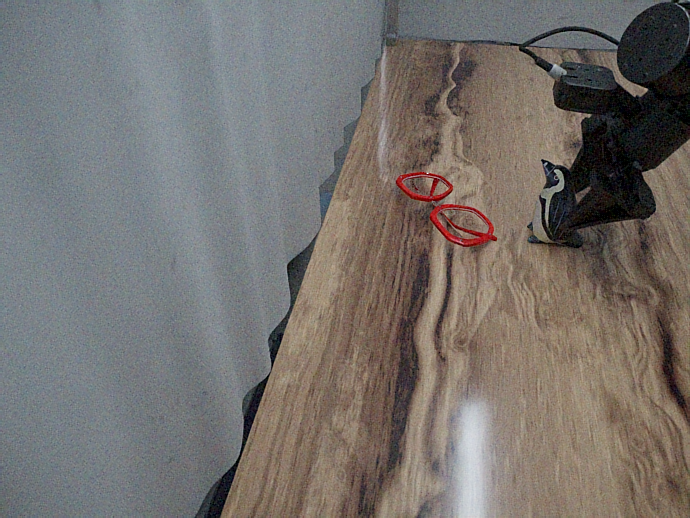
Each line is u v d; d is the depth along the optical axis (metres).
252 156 0.413
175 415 0.340
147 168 0.255
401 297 0.564
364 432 0.450
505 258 0.606
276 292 0.514
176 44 0.285
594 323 0.535
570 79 0.501
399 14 1.083
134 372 0.290
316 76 0.620
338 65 0.705
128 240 0.259
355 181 0.720
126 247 0.259
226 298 0.403
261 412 0.465
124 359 0.280
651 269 0.592
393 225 0.651
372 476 0.422
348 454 0.436
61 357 0.230
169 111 0.285
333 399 0.474
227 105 0.338
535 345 0.516
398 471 0.425
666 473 0.421
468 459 0.432
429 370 0.496
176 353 0.322
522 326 0.533
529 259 0.605
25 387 0.204
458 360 0.504
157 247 0.279
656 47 0.440
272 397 0.476
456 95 0.904
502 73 0.968
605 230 0.641
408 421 0.457
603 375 0.490
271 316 0.520
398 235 0.637
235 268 0.398
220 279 0.389
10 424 0.189
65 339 0.234
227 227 0.373
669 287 0.571
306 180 0.575
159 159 0.262
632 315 0.543
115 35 0.218
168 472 0.349
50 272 0.221
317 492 0.413
